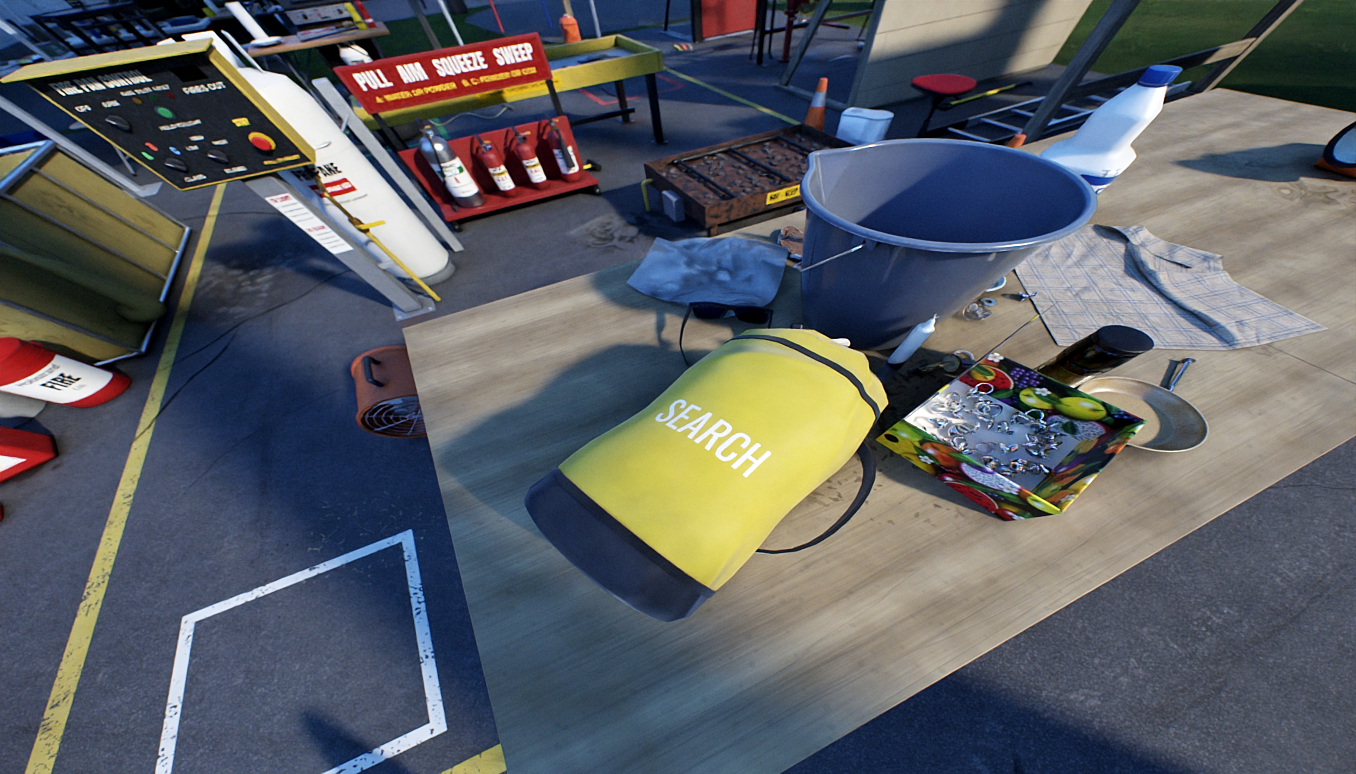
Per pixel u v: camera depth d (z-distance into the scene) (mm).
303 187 1652
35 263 1778
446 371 664
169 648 1213
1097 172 704
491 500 516
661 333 685
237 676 1155
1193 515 448
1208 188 842
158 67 1098
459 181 2428
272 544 1393
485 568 464
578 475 328
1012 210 495
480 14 7529
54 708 1137
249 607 1270
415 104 2165
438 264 2200
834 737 355
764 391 356
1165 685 1006
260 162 1354
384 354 1453
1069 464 468
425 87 2121
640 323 704
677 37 5406
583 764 355
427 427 596
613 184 2892
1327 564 1143
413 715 1072
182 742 1070
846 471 508
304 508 1470
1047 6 3190
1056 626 1096
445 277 2298
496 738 1031
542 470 538
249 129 1274
